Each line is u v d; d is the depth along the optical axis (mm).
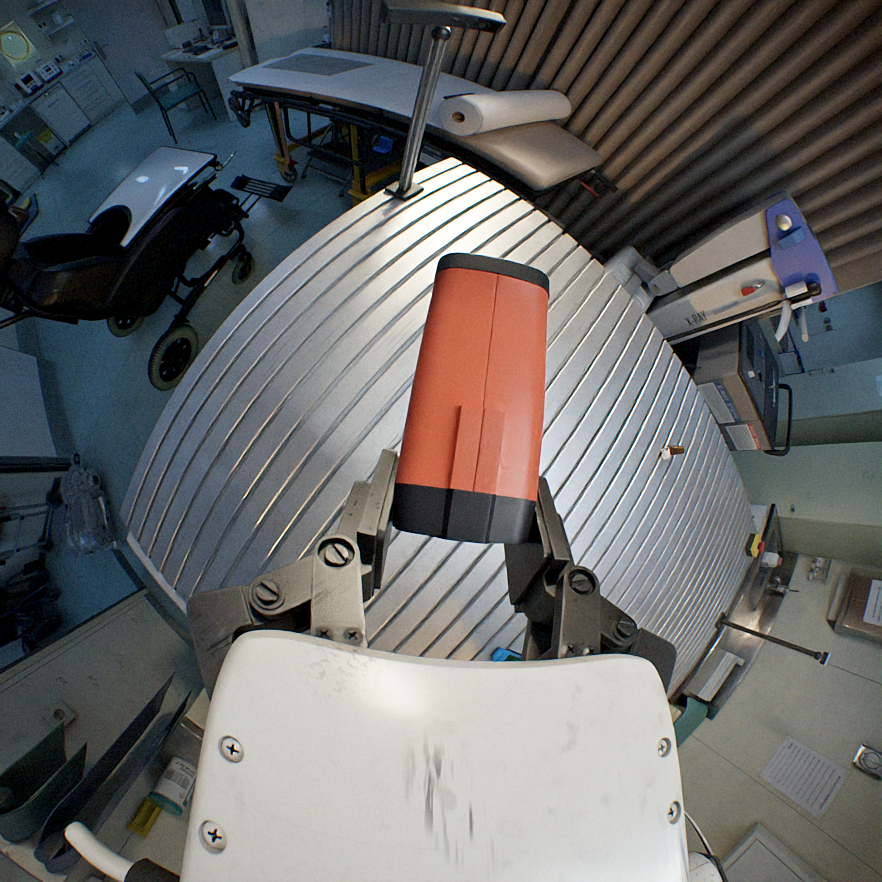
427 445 91
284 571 69
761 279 447
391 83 507
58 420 680
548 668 50
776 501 907
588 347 577
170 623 915
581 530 562
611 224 1065
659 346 629
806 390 942
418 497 89
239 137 1053
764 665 581
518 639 525
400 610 494
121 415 949
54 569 609
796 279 322
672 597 624
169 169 369
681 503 628
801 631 500
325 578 66
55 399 674
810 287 281
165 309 1028
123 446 952
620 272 923
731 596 727
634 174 712
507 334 97
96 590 771
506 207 572
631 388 598
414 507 89
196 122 880
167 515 391
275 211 1178
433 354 95
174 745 270
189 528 404
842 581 395
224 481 428
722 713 587
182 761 254
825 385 772
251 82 374
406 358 502
